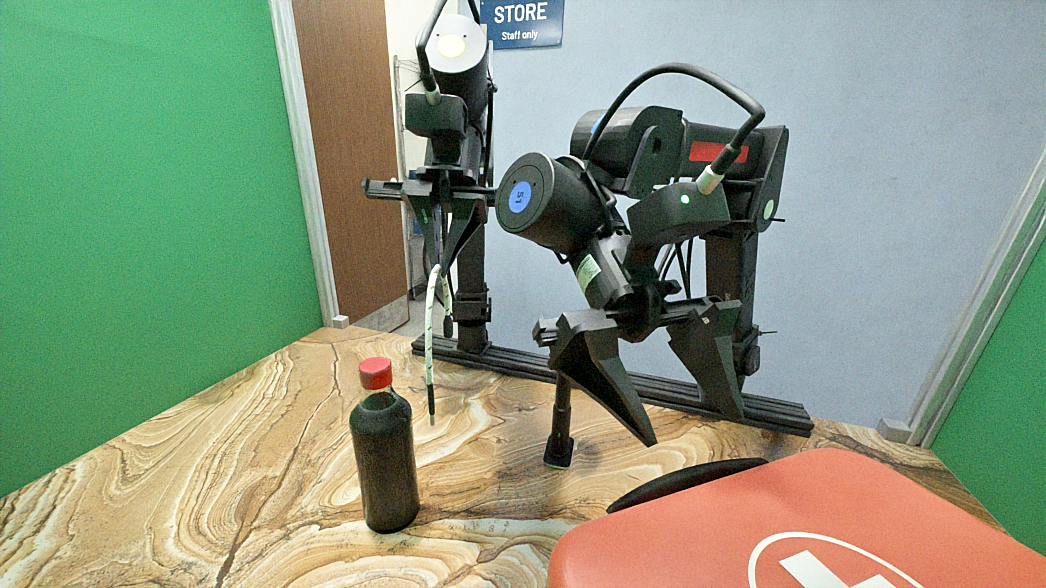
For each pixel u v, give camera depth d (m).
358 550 0.447
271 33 0.755
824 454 0.269
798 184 0.895
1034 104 0.732
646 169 0.304
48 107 0.492
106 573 0.418
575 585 0.193
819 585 0.187
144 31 0.571
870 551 0.202
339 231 2.078
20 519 0.475
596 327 0.241
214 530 0.467
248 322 0.795
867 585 0.187
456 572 0.427
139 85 0.575
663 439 0.631
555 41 0.954
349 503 0.506
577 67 0.961
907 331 0.923
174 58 0.611
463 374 0.799
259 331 0.822
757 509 0.229
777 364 1.047
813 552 0.203
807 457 0.267
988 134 0.766
